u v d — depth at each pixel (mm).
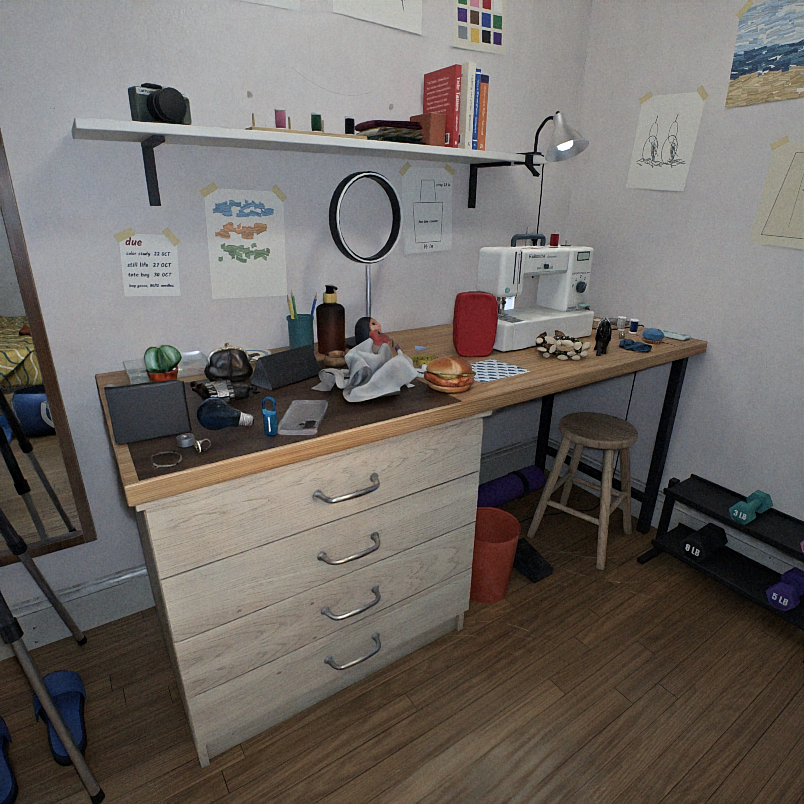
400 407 1054
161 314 1294
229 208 1305
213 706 1014
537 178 1859
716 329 1623
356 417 1001
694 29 1496
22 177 1053
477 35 1539
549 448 2229
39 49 1002
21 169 1048
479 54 1567
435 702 1238
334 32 1311
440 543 1250
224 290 1361
